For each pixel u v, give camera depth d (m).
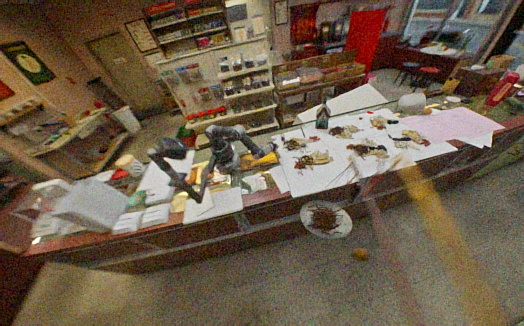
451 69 2.716
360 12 2.017
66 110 2.531
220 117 2.375
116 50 3.081
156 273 1.329
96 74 3.228
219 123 2.716
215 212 0.687
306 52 3.517
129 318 1.099
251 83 2.325
